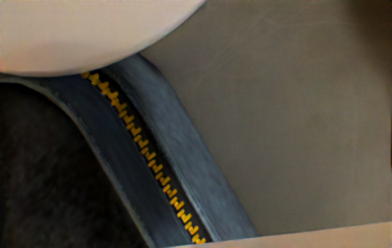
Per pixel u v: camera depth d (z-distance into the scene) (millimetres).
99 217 178
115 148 183
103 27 107
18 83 180
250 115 222
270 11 219
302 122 220
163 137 205
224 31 222
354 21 214
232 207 217
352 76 216
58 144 179
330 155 219
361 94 216
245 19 220
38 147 179
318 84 218
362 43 214
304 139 220
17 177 181
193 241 194
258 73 221
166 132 207
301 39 218
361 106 216
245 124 223
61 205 179
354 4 214
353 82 216
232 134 224
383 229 51
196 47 224
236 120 223
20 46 110
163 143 204
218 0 221
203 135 226
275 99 221
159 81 219
